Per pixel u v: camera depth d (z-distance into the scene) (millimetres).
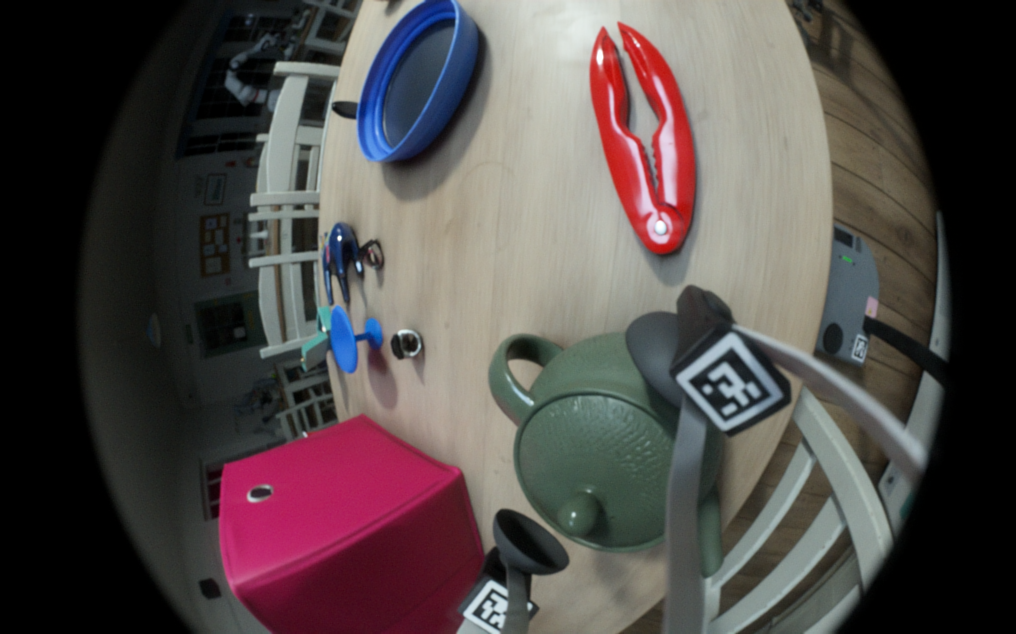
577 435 97
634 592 162
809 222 77
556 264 172
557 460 102
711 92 95
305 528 152
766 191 91
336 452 294
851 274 293
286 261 849
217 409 2454
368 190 305
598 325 161
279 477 217
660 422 83
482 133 189
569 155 154
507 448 223
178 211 1619
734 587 586
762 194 93
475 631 56
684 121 102
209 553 669
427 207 237
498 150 183
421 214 244
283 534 135
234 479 181
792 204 82
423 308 261
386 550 183
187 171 1567
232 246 2652
